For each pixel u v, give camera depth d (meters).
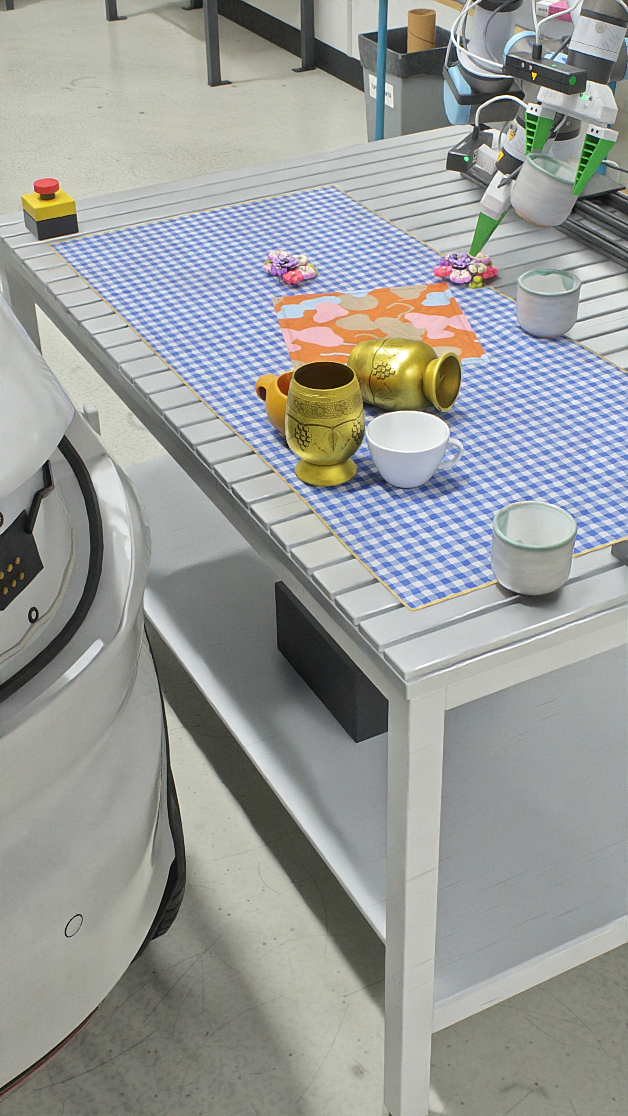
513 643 1.453
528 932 1.811
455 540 1.584
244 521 1.714
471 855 1.920
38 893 1.303
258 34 6.101
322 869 2.218
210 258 2.237
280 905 2.161
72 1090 1.906
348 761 2.075
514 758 2.073
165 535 2.565
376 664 1.456
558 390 1.862
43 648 1.304
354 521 1.619
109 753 1.427
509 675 1.486
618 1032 1.964
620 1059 1.929
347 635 1.529
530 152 1.926
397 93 4.507
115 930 1.460
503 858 1.915
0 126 5.182
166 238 2.306
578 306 2.070
